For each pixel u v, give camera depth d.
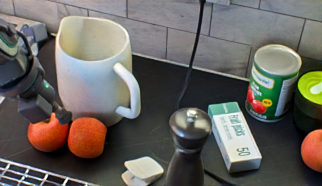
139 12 1.047
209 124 0.771
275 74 0.926
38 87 0.796
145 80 1.065
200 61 1.081
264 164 0.935
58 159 0.926
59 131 0.905
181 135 0.758
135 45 1.103
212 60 1.071
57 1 1.089
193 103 1.027
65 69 0.891
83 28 0.958
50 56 1.103
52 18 1.122
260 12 0.971
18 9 1.133
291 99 1.044
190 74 1.054
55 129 0.901
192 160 0.804
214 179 0.909
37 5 1.111
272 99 0.964
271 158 0.944
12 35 0.729
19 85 0.758
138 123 0.988
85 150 0.893
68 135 0.931
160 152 0.944
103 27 0.958
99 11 1.075
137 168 0.887
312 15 0.945
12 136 0.957
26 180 0.894
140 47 1.103
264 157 0.945
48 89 0.813
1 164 0.915
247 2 0.965
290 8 0.949
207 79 1.074
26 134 0.961
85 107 0.926
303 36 0.977
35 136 0.902
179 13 1.022
